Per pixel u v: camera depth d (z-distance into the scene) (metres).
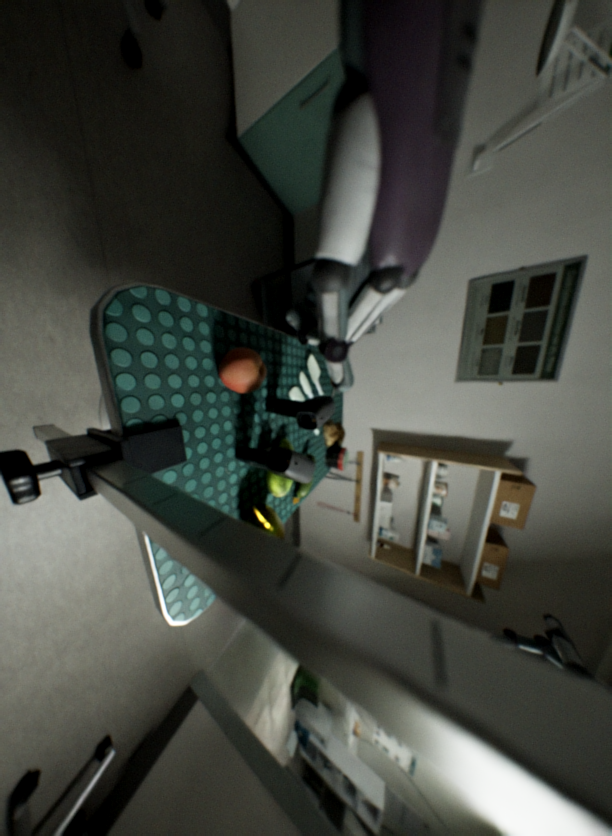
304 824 0.796
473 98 0.997
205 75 0.972
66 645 0.711
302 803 0.840
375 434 1.604
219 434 0.342
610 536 1.045
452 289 1.192
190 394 0.289
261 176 1.325
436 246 1.190
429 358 1.320
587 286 0.933
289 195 1.404
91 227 0.684
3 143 0.520
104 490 0.155
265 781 0.891
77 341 0.682
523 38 0.884
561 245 0.949
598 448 1.012
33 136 0.560
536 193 0.957
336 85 0.870
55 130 0.593
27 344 0.589
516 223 1.010
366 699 0.051
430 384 1.346
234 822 0.803
